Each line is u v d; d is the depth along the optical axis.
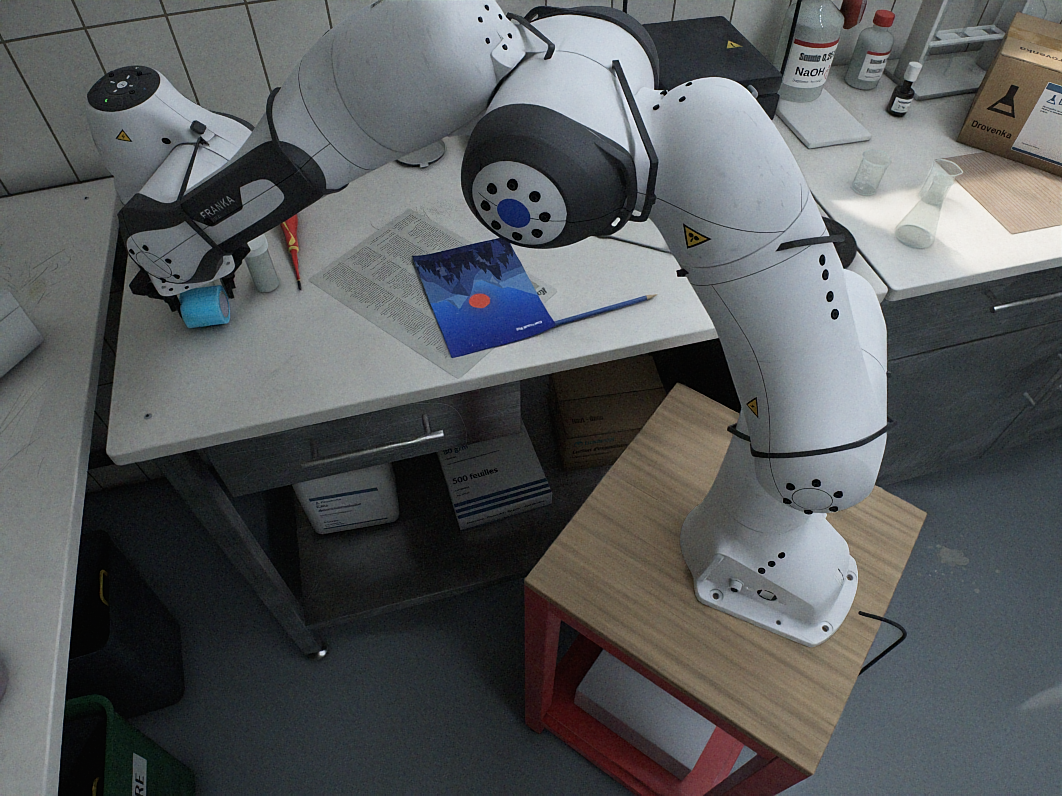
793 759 0.750
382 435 1.028
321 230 1.087
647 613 0.851
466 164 0.465
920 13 1.270
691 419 1.027
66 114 1.095
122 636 1.252
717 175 0.463
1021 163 1.213
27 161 1.134
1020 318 1.225
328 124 0.531
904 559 0.892
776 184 0.474
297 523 1.560
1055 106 1.122
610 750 1.326
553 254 1.054
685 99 0.464
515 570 1.496
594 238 1.076
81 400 0.885
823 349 0.538
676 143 0.460
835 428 0.543
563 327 0.963
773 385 0.558
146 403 0.883
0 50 0.996
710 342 1.669
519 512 1.568
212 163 0.659
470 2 0.471
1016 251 1.068
